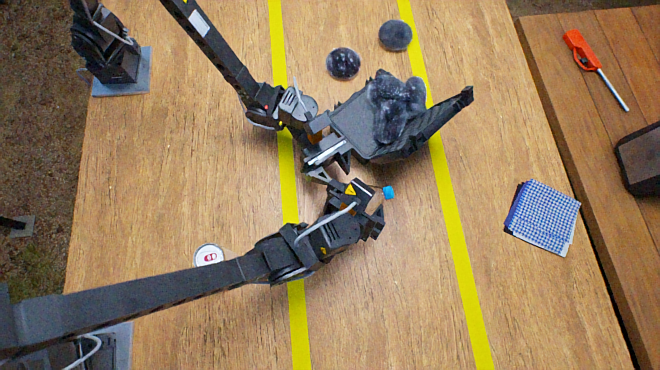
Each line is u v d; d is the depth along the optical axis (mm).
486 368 676
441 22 953
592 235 839
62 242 1603
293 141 827
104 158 804
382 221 639
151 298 336
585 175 857
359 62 874
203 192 782
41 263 1570
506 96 880
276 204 776
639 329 743
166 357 672
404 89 706
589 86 943
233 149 817
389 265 737
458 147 830
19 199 1665
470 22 955
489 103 872
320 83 881
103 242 741
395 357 680
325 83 882
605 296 725
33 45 1956
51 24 2006
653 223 821
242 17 945
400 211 776
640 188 806
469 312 709
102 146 813
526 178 808
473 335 695
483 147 832
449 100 697
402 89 712
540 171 814
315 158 684
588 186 848
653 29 1013
